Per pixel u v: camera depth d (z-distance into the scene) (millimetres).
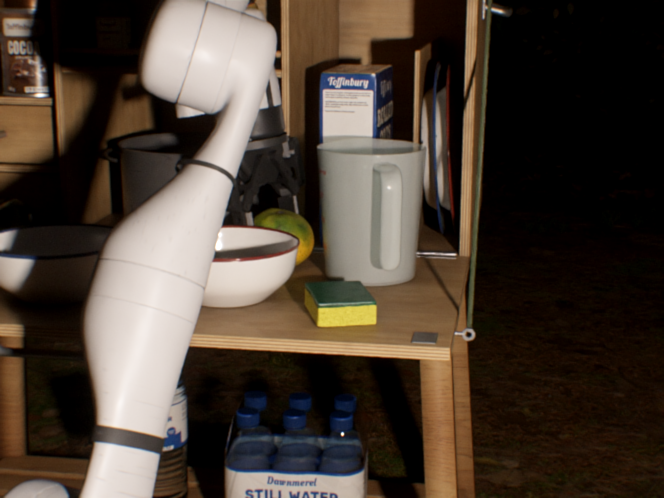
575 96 7451
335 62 1685
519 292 3819
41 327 1080
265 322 1095
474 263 1123
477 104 1424
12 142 1460
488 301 3706
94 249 1244
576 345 3278
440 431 1427
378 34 1701
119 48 1388
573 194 5424
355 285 1139
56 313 1121
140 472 882
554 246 4478
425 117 1399
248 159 1260
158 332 890
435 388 1421
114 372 875
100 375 877
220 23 940
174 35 926
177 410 1704
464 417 1788
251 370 3043
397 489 1821
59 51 1392
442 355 1024
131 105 1653
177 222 905
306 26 1450
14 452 1939
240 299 1128
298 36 1401
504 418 2726
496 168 6107
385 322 1097
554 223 4819
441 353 1024
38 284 1115
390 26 1696
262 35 952
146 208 917
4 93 1462
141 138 1558
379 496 1797
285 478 1554
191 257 909
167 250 899
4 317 1107
